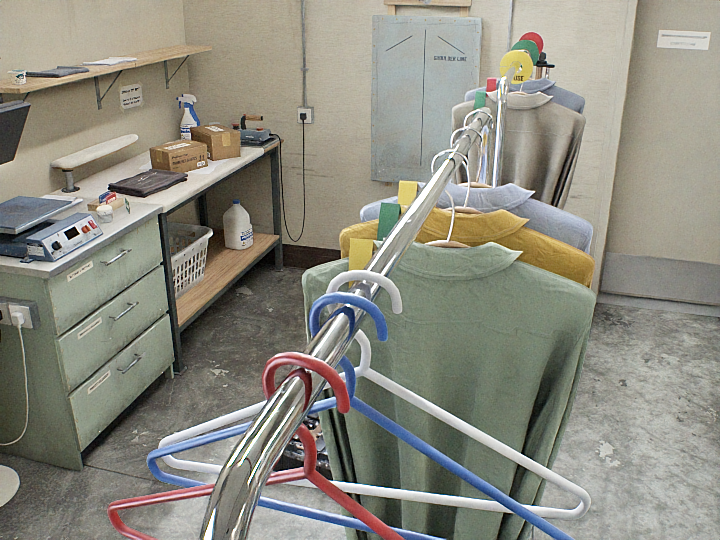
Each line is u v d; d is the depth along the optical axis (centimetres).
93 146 344.3
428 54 383.2
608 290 427.0
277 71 416.7
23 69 299.1
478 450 110.4
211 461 282.1
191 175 349.2
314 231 450.5
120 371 291.9
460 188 128.8
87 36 337.3
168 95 414.5
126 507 58.8
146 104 393.5
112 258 277.9
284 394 42.2
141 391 309.6
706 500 260.4
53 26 313.6
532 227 128.5
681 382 336.8
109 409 287.0
